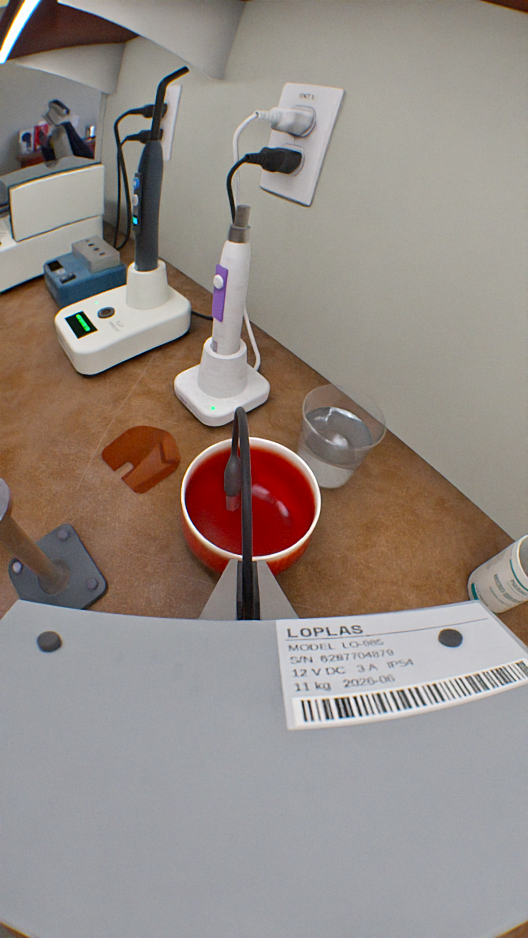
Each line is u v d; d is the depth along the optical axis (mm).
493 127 144
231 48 189
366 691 60
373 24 124
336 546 256
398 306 271
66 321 274
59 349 296
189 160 316
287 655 69
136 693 52
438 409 297
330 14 128
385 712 55
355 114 191
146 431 270
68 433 247
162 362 320
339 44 150
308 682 62
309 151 228
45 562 160
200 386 286
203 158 302
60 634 61
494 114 137
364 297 287
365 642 75
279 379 345
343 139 210
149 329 300
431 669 66
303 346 364
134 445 259
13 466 214
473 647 73
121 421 269
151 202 235
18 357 276
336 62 164
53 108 870
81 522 211
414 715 54
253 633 76
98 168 306
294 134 218
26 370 270
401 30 120
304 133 219
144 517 229
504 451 272
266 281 349
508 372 238
